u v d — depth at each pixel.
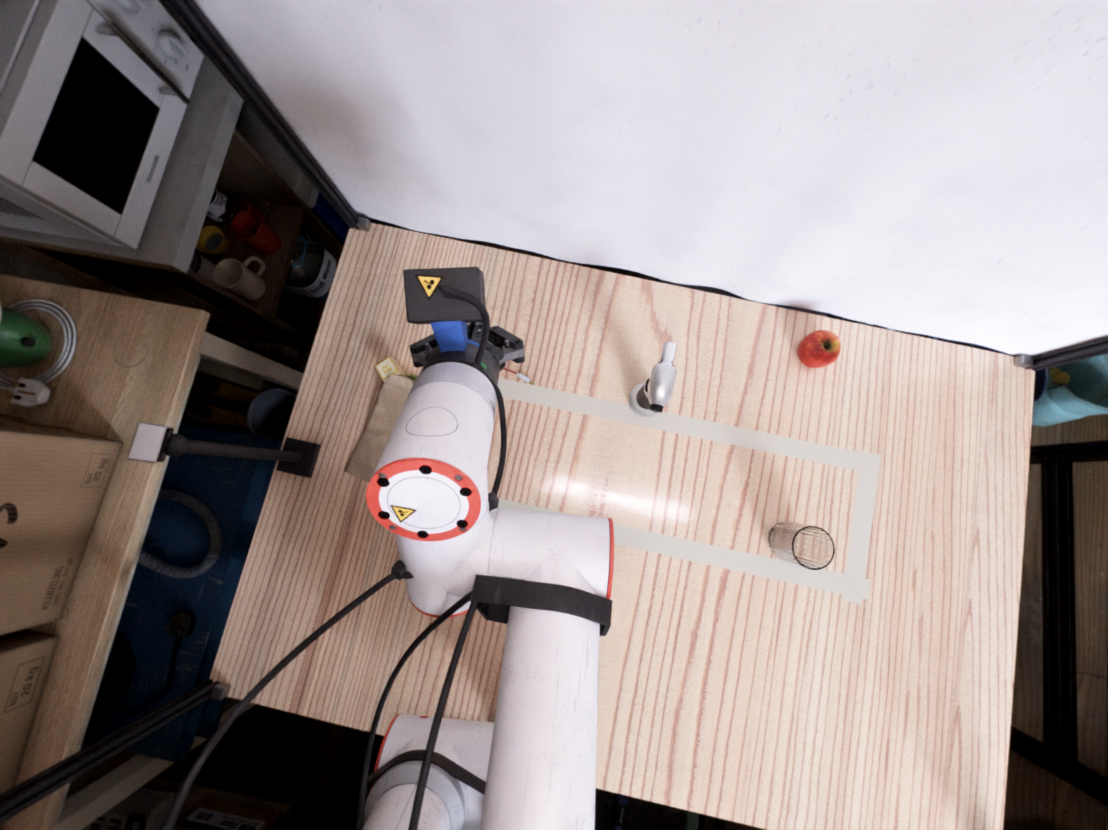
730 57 0.435
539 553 0.388
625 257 0.852
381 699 0.456
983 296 0.713
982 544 0.816
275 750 1.449
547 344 0.874
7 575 0.716
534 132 0.584
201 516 1.046
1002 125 0.440
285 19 0.498
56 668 0.801
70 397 0.874
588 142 0.581
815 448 0.843
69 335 0.888
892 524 0.822
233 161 1.179
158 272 1.040
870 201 0.570
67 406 0.872
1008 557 0.813
